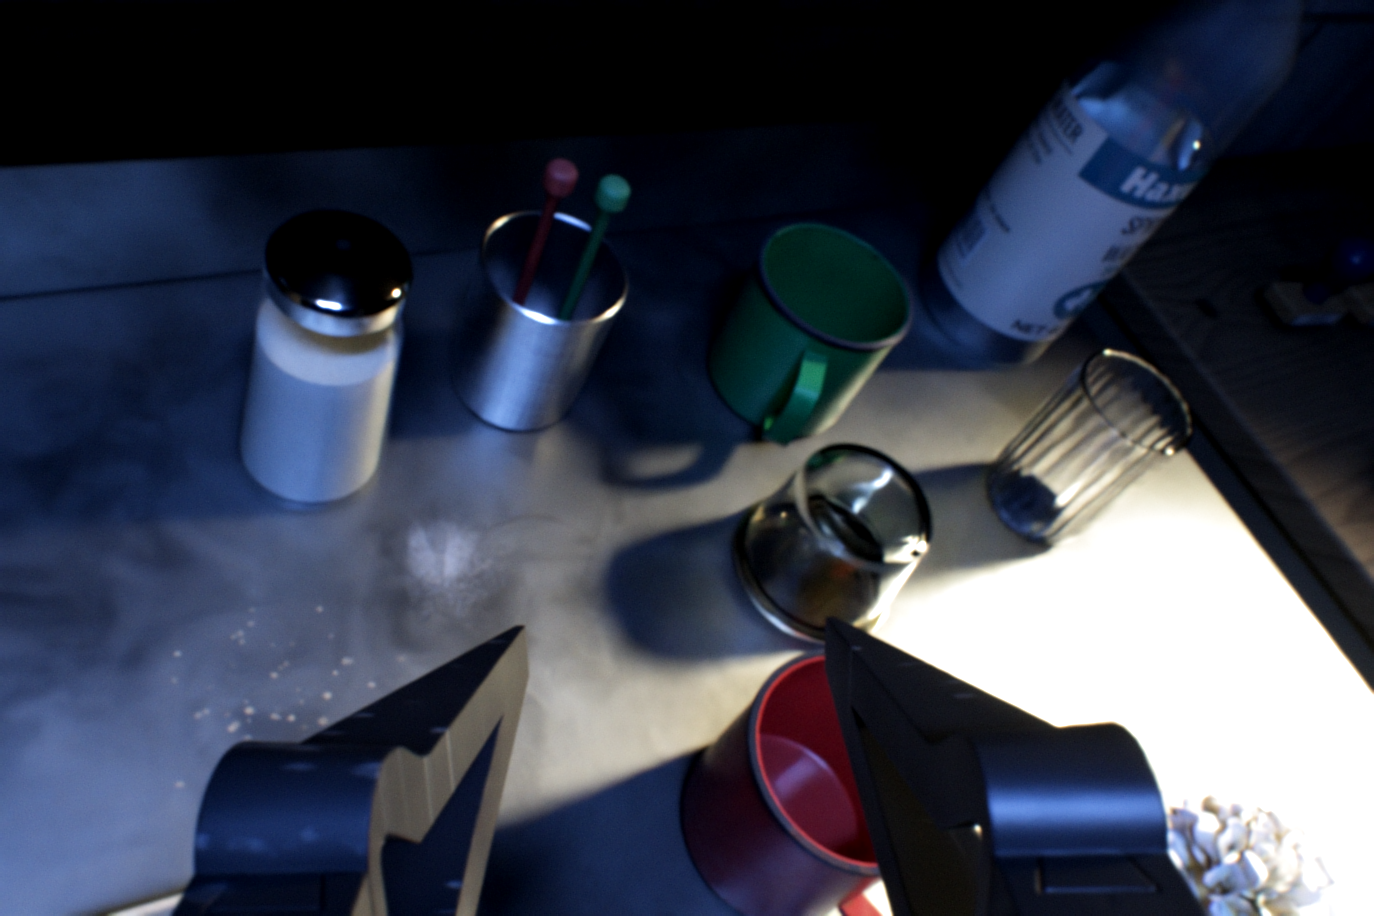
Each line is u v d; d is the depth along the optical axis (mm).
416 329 589
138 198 506
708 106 653
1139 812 125
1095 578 647
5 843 397
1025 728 134
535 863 453
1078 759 128
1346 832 600
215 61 490
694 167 660
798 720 503
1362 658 747
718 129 642
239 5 474
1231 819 514
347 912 119
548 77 582
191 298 554
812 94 685
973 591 611
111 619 453
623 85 610
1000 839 125
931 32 686
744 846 435
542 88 586
